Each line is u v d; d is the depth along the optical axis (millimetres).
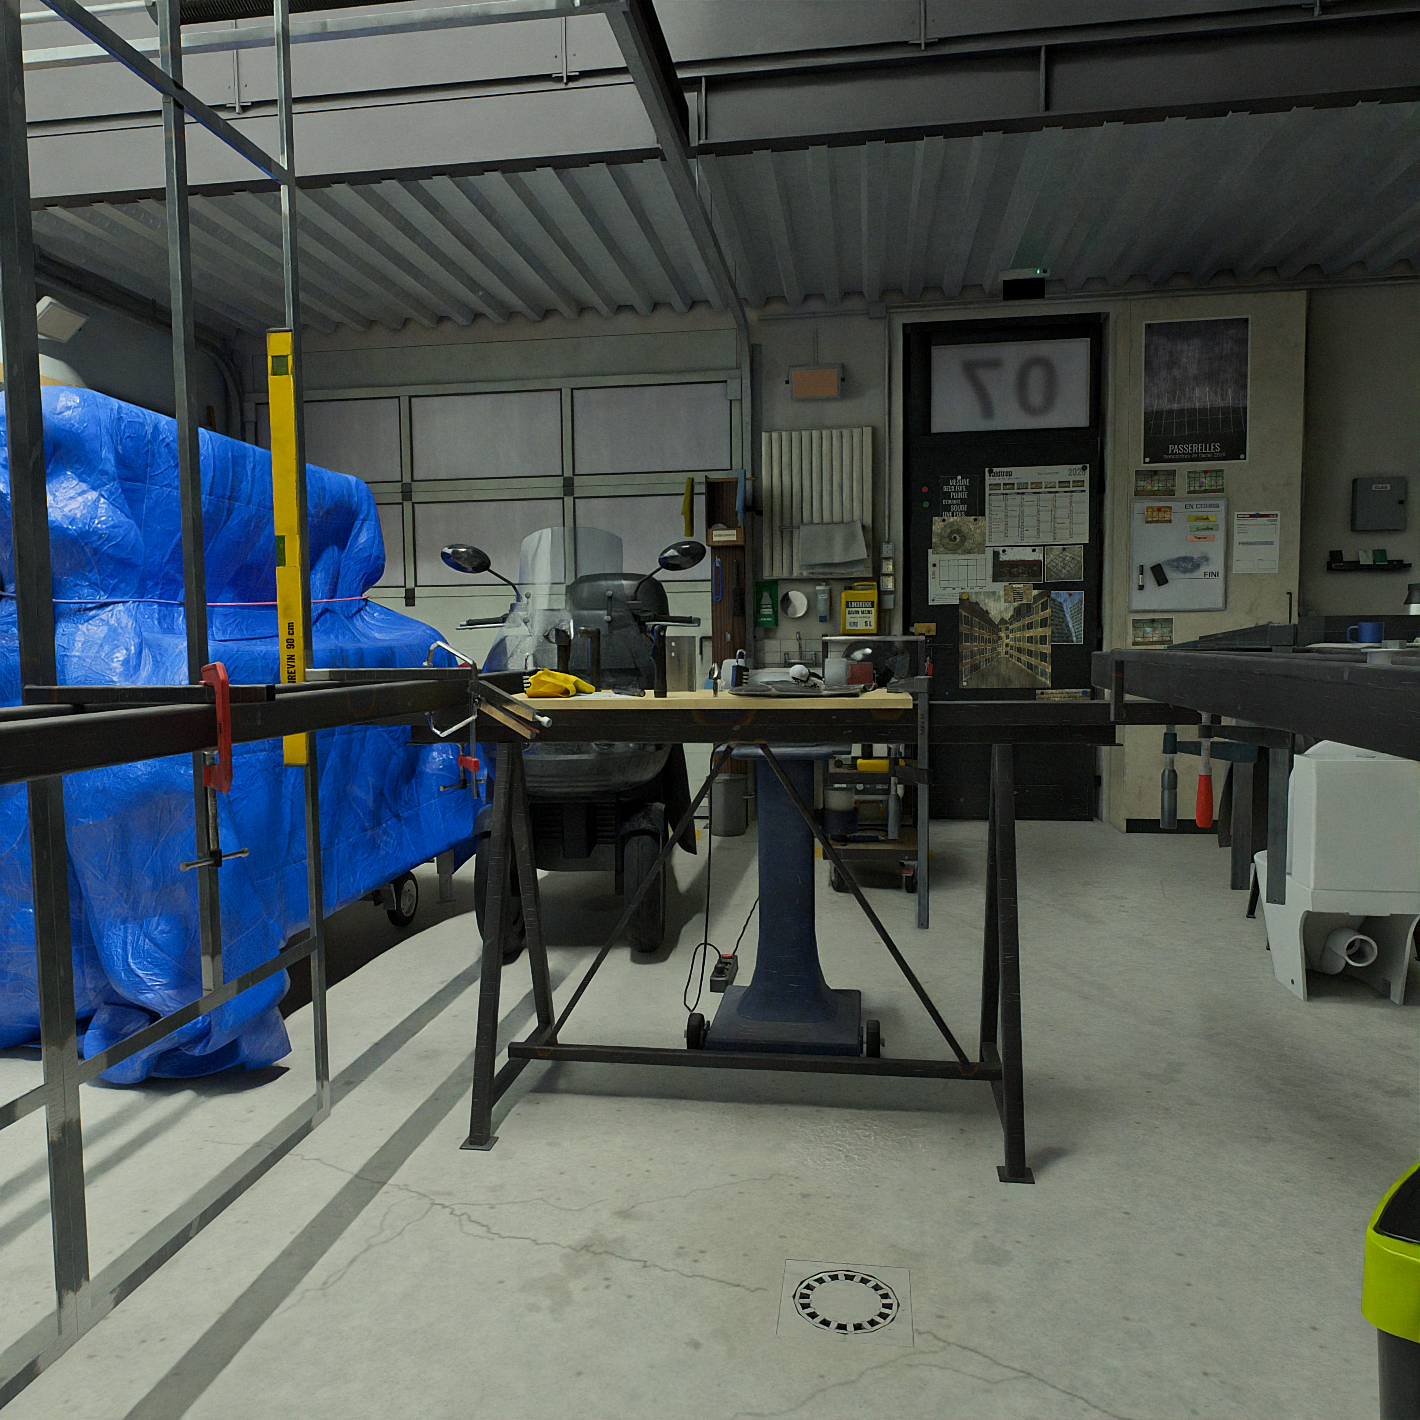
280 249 4934
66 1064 1585
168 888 2522
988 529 5821
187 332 1869
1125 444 5436
